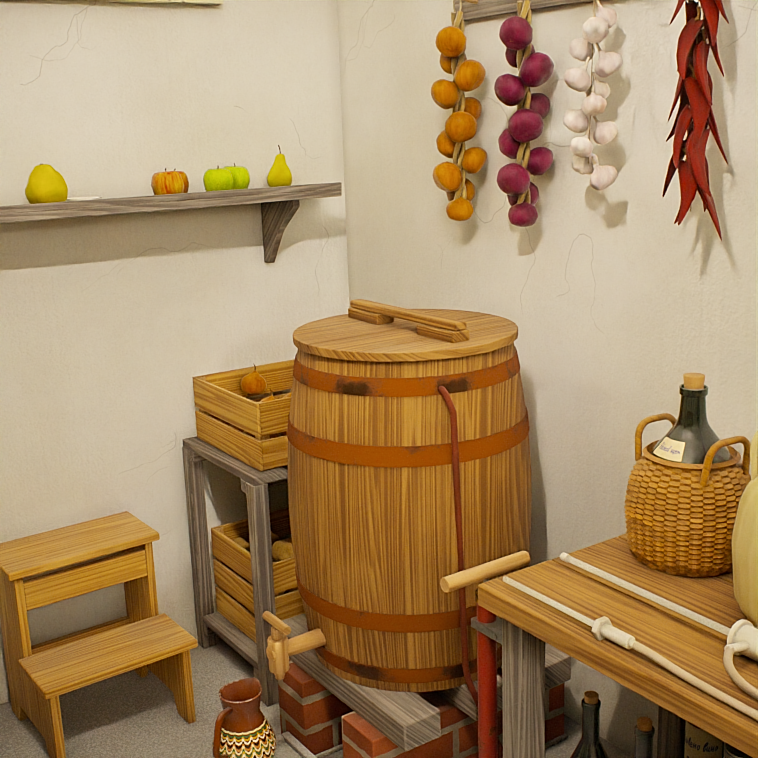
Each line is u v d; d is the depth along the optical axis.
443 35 2.271
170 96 2.612
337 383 2.024
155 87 2.586
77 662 2.393
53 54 2.435
